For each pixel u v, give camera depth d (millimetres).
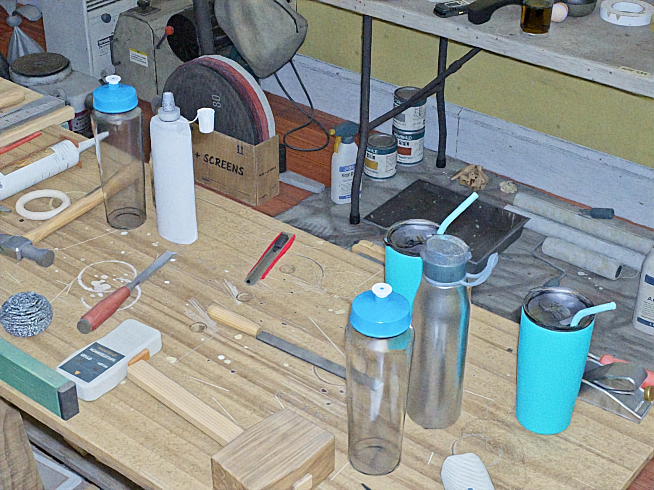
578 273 3207
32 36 4677
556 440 1435
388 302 1269
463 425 1457
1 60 3922
